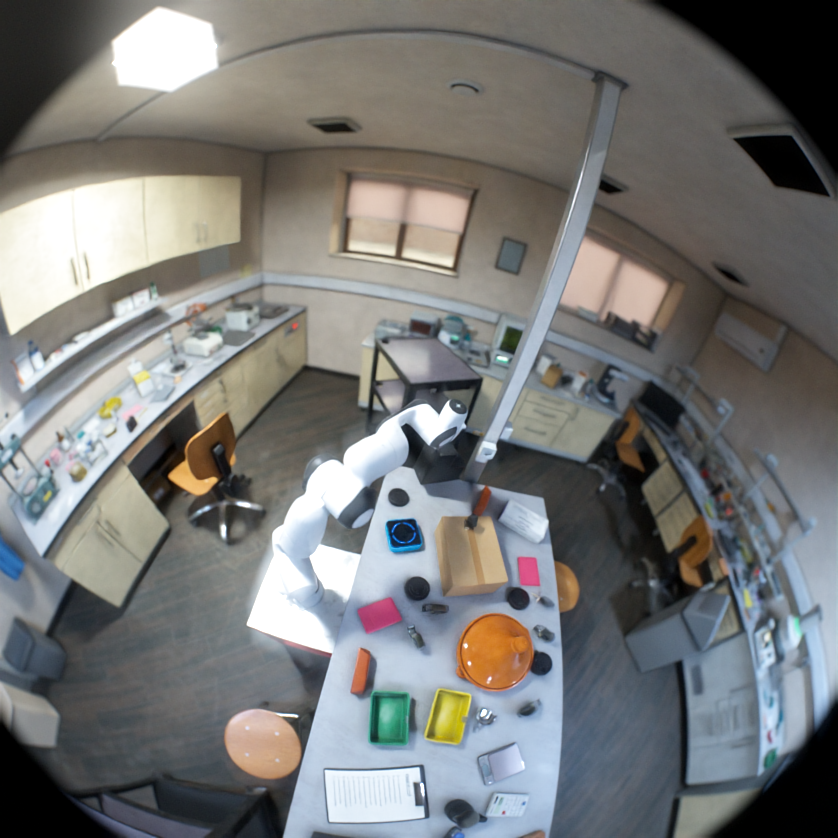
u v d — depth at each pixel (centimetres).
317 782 40.3
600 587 187.0
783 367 106.7
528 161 138.1
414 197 222.2
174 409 146.3
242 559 162.0
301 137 142.0
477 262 239.5
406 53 39.8
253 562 162.8
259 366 240.5
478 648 77.1
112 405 125.8
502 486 258.6
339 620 94.4
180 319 181.1
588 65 23.4
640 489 291.5
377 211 236.0
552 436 281.7
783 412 108.8
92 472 89.2
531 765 49.0
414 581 100.7
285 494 209.5
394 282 265.9
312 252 252.2
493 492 145.2
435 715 64.6
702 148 29.1
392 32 26.5
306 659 125.8
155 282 139.7
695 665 104.3
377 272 261.0
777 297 76.9
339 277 268.7
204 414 179.6
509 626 84.6
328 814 31.1
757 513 125.7
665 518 203.2
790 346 94.9
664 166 58.4
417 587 99.0
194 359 181.3
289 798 56.9
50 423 79.9
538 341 94.5
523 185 180.9
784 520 92.9
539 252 220.1
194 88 35.1
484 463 138.6
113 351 119.6
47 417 77.0
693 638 95.2
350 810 33.8
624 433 244.1
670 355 246.2
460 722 61.8
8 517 44.0
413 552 112.5
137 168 70.5
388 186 216.7
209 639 116.1
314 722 56.8
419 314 264.2
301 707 103.2
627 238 184.8
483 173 180.8
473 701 69.4
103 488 94.1
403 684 72.3
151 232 97.7
